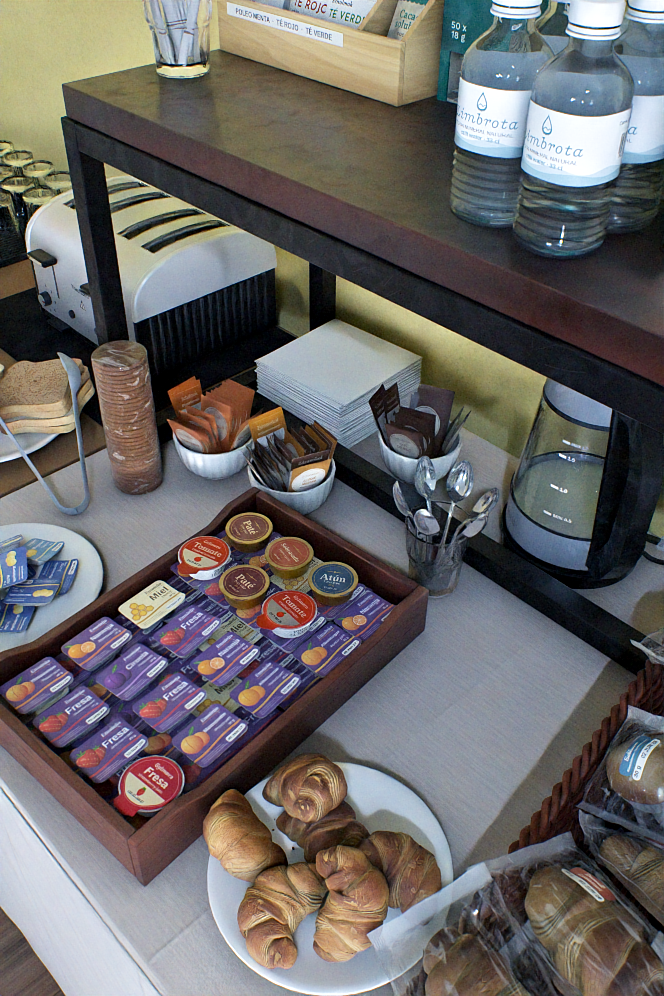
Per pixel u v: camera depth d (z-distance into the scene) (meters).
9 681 0.877
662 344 0.559
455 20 0.851
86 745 0.823
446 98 0.899
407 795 0.812
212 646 0.913
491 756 0.868
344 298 1.401
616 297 0.593
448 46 0.869
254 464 1.128
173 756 0.834
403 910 0.717
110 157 0.916
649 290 0.601
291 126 0.839
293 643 0.918
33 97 1.824
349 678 0.895
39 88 1.792
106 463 1.205
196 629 0.931
